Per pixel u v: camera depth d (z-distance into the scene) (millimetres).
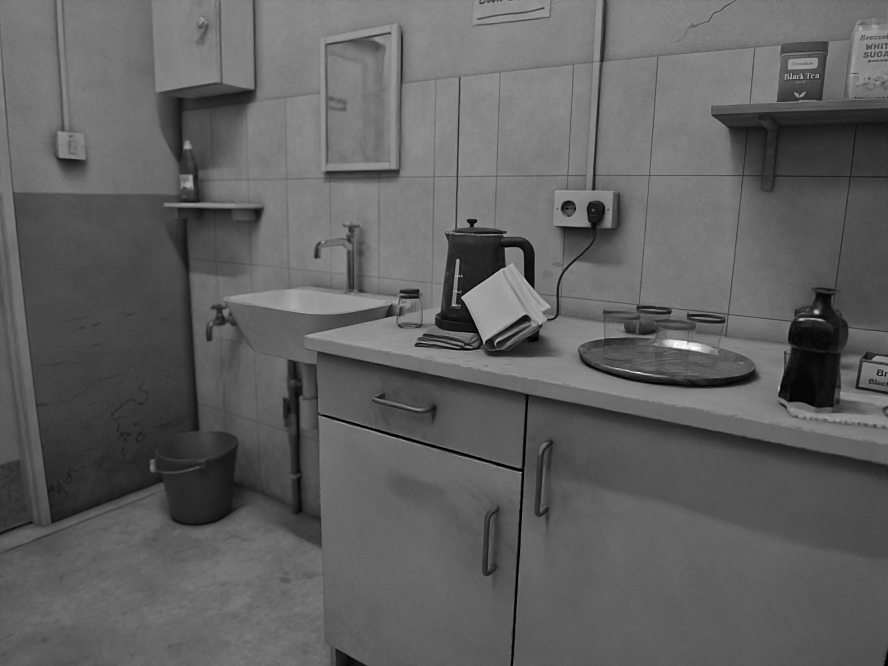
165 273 2363
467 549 1156
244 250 2220
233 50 1972
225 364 2389
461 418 1116
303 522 2188
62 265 2037
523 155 1558
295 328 1582
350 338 1251
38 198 1945
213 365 2434
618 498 969
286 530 2130
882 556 772
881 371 931
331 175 1930
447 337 1185
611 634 1013
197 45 1969
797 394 835
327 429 1318
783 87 1106
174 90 2084
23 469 2064
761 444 837
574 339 1288
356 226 1841
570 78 1459
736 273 1323
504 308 1159
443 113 1669
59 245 2021
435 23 1650
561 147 1499
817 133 1196
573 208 1479
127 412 2303
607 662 1025
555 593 1062
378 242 1866
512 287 1225
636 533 961
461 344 1165
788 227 1252
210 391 2474
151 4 2163
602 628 1021
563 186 1512
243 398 2358
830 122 1149
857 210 1179
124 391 2283
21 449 2051
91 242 2109
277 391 2238
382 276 1878
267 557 1961
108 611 1663
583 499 1004
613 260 1471
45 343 2023
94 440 2207
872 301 1188
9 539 1997
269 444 2313
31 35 1857
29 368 1990
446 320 1360
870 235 1173
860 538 784
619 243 1457
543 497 1046
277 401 2247
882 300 1178
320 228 1991
